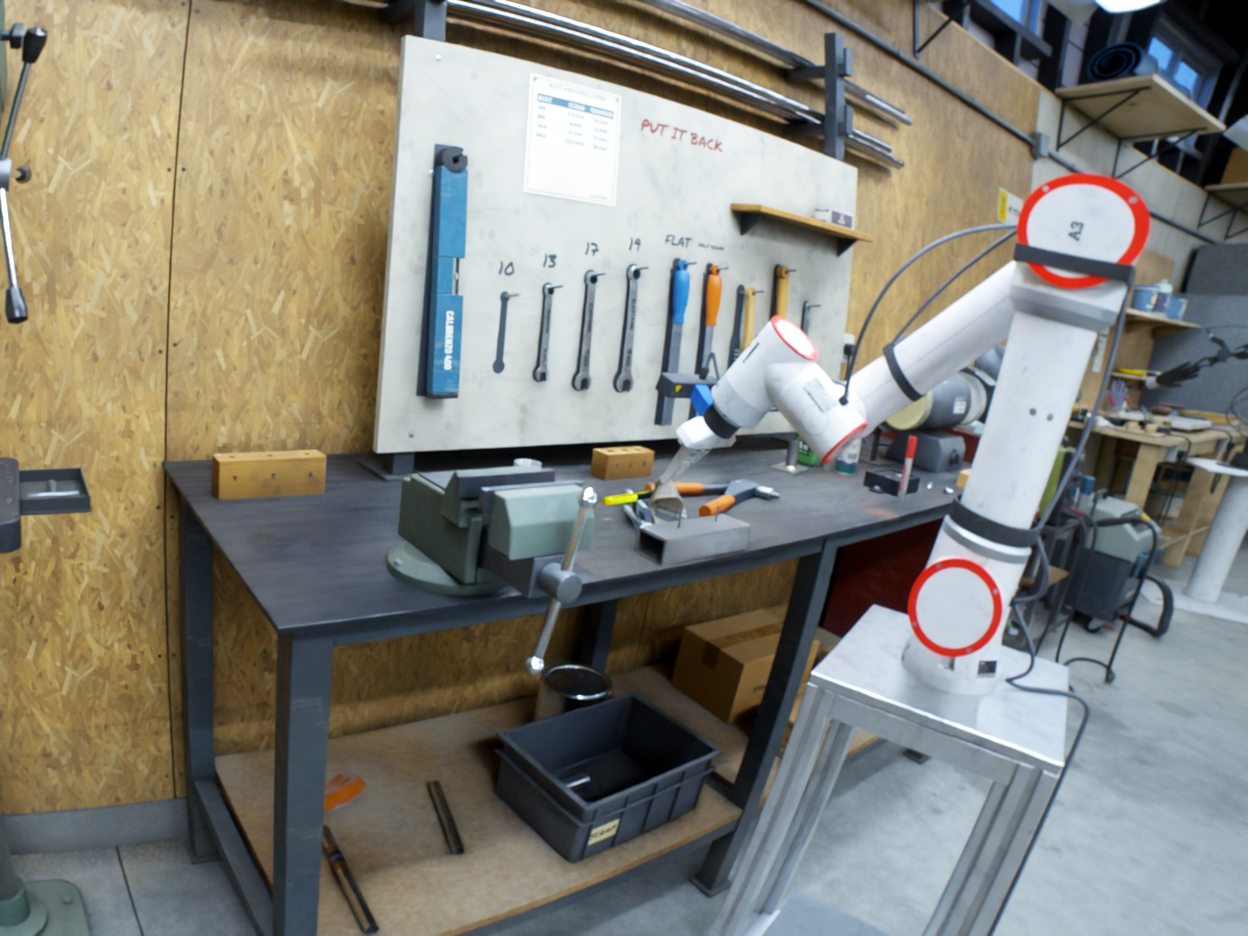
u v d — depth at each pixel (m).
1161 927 1.219
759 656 1.679
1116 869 1.351
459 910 1.125
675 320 1.489
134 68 1.197
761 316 1.628
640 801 1.259
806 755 0.873
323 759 0.893
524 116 1.281
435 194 1.238
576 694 1.555
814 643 1.743
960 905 0.699
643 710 1.527
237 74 1.268
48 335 1.245
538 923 1.360
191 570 1.359
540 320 1.384
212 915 1.343
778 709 1.305
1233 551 2.812
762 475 1.521
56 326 1.248
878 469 1.488
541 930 1.340
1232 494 2.798
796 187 1.600
